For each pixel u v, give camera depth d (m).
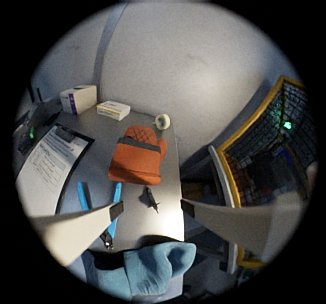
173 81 0.204
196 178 1.079
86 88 0.109
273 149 0.173
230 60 0.083
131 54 0.106
